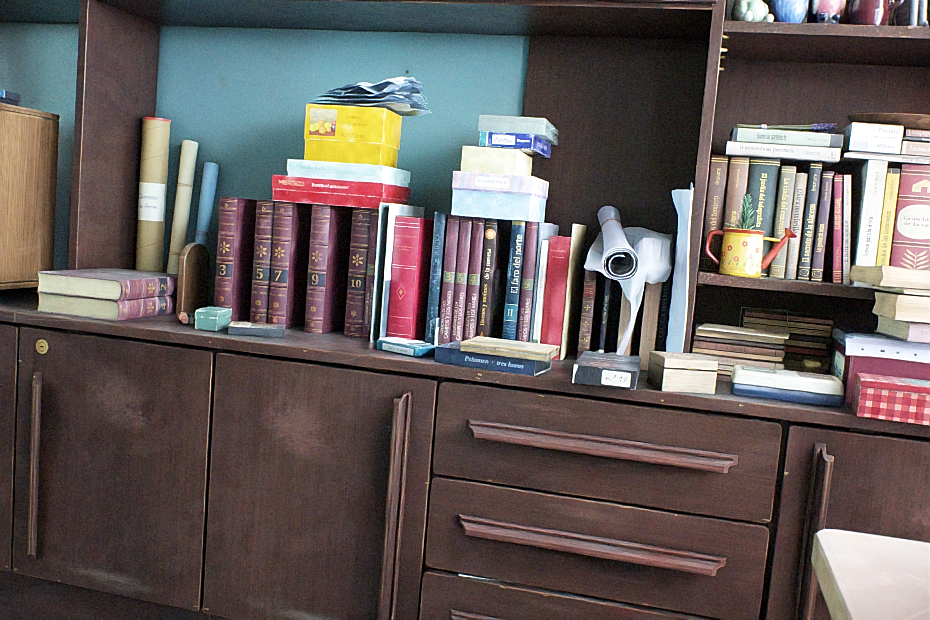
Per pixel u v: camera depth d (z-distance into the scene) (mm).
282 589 1746
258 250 1912
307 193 1859
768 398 1533
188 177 2183
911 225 1648
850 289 1616
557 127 1981
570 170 1981
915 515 1450
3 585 1956
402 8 1833
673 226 1934
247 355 1739
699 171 1663
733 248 1668
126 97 2122
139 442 1802
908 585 628
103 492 1832
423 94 2068
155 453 1794
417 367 1631
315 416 1701
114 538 1833
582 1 1693
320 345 1731
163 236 2204
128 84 2124
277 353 1698
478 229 1795
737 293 1912
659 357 1549
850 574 641
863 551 693
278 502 1734
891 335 1525
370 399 1671
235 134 2193
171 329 1778
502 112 2026
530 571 1618
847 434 1467
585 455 1578
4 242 1940
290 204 1886
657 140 1930
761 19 1637
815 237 1704
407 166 2090
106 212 2095
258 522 1748
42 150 2024
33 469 1838
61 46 2300
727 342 1697
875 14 1576
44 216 2053
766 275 1739
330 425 1695
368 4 1822
